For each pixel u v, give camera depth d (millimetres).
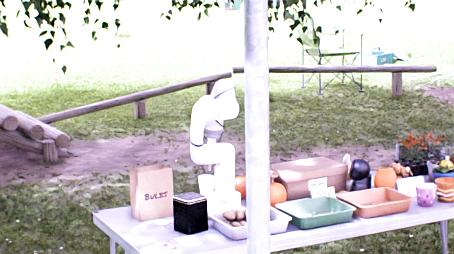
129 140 8654
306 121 9325
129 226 3848
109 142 8590
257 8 1951
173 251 3547
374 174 4561
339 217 3810
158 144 8478
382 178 4137
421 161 4525
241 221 3769
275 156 7969
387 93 10748
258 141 2007
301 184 4173
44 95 11041
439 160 4446
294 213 3942
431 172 4381
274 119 9446
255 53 1970
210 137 4052
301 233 3724
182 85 9949
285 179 4140
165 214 3954
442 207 4009
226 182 3912
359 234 3807
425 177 4485
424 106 9969
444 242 4789
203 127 3804
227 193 3922
